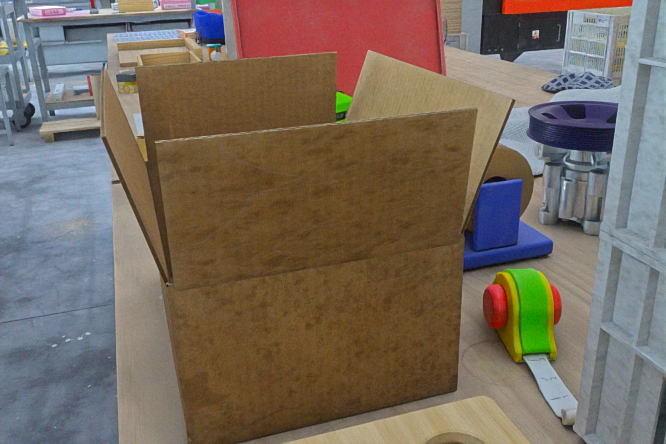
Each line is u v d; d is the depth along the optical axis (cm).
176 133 68.6
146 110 66.5
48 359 193.7
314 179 42.2
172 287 43.0
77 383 182.3
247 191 41.1
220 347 45.7
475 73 190.6
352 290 47.4
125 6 450.1
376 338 49.6
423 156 43.9
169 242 41.2
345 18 156.5
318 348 48.3
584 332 61.8
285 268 45.0
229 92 68.2
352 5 156.7
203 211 40.9
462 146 44.5
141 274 76.0
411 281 48.7
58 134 445.4
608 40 377.0
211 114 68.7
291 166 41.2
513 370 56.6
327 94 71.7
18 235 282.6
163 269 42.9
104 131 39.9
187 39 253.1
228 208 41.3
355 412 51.6
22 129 461.9
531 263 75.5
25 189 339.6
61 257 260.2
